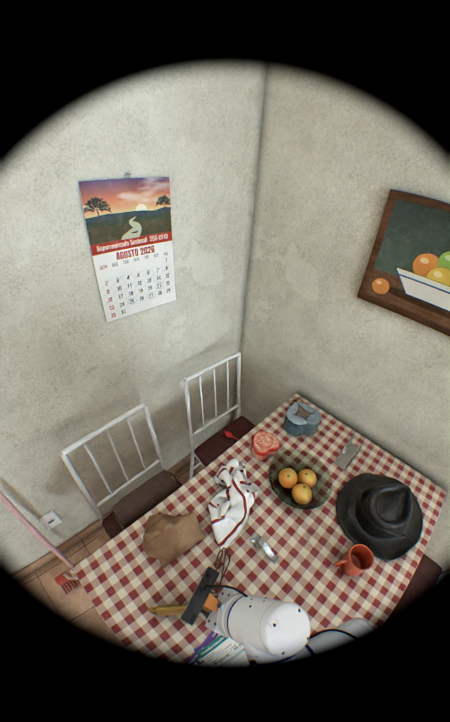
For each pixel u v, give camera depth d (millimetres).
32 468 983
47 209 639
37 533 969
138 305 989
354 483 999
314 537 853
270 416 1273
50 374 872
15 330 726
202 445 1458
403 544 821
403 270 824
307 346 1267
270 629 366
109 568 741
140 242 873
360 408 1189
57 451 1038
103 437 1191
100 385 1046
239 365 1422
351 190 847
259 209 1144
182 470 1834
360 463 1089
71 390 961
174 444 1650
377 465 1082
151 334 1107
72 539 1358
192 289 1146
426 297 805
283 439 1172
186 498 944
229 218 1096
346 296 1028
